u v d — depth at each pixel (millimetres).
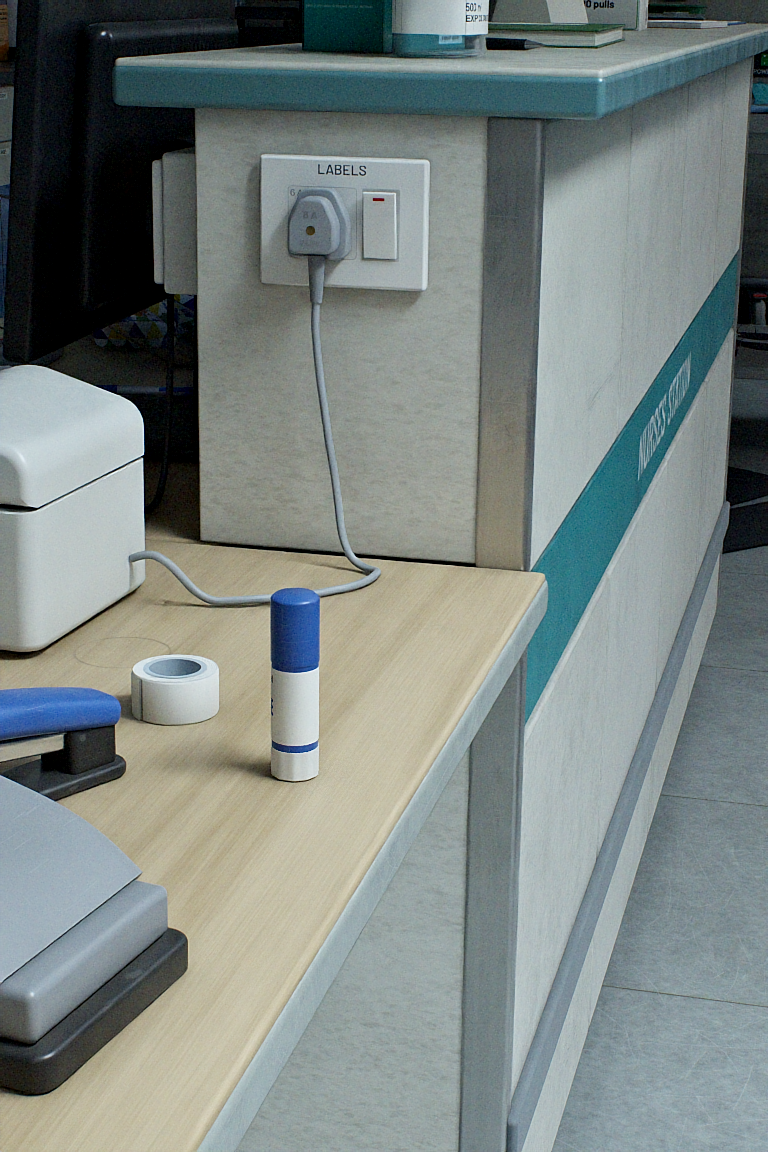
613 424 1826
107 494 1252
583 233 1546
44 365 2079
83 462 1215
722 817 2832
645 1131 2051
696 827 2797
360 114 1332
